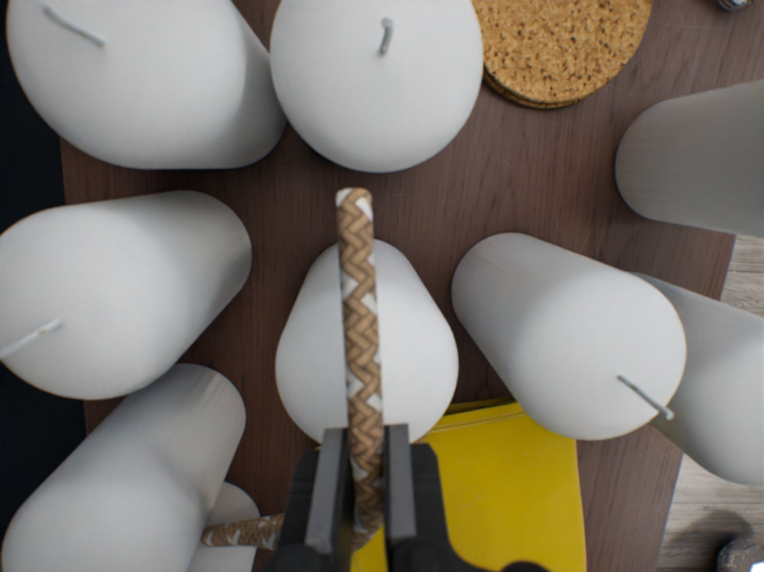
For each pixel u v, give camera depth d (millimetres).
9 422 408
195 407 253
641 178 260
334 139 152
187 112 146
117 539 178
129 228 161
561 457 320
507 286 212
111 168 264
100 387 164
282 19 145
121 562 178
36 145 425
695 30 270
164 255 165
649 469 339
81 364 158
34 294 150
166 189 269
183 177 268
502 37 252
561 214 289
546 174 283
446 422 307
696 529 1135
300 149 269
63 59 135
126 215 167
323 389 166
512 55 254
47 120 148
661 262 302
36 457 447
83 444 216
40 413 450
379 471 126
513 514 328
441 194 281
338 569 103
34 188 426
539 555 339
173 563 189
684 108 239
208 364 295
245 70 156
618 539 352
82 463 195
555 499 327
